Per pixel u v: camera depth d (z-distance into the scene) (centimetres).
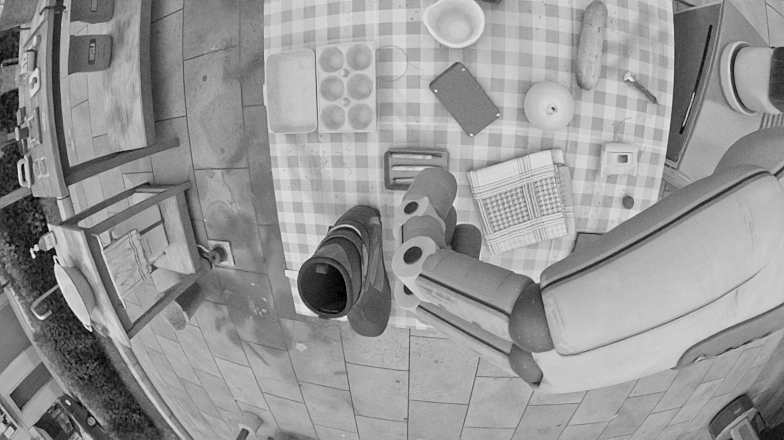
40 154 67.1
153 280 192.9
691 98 52.7
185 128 140.0
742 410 138.1
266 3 48.6
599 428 181.5
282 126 57.3
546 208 54.2
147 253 135.7
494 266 6.0
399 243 7.9
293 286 72.8
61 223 94.9
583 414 175.8
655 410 168.7
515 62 47.2
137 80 107.5
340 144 57.8
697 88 50.4
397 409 195.2
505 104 50.3
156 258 150.9
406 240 7.7
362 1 46.8
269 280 167.7
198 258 162.1
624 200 51.1
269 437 253.0
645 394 162.5
